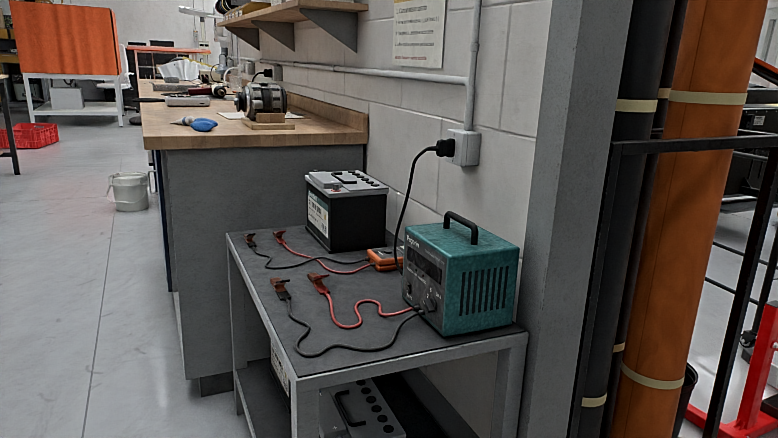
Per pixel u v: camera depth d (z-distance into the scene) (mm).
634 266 1499
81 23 7551
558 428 1186
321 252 1498
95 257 3085
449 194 1370
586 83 955
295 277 1324
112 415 1772
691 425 1832
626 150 1047
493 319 1083
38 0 9166
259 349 1908
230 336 1850
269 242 1563
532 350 1107
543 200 1035
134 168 5394
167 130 1679
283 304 1178
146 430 1707
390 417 1253
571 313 1103
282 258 1444
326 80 2200
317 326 1088
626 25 955
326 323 1102
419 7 1420
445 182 1383
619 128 1133
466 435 1400
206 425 1737
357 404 1295
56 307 2485
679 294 1322
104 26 7668
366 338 1049
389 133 1676
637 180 1167
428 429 1491
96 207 4040
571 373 1154
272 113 1804
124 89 10178
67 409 1796
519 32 1067
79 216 3813
